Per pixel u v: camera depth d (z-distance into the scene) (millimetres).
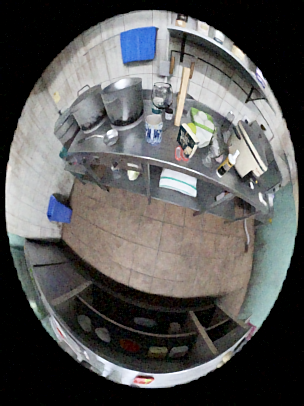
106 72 338
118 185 995
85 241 1020
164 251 1018
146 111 507
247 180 298
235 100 273
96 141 440
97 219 1109
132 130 449
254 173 252
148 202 1105
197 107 503
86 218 1108
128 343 305
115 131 413
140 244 1039
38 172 452
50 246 669
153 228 1089
